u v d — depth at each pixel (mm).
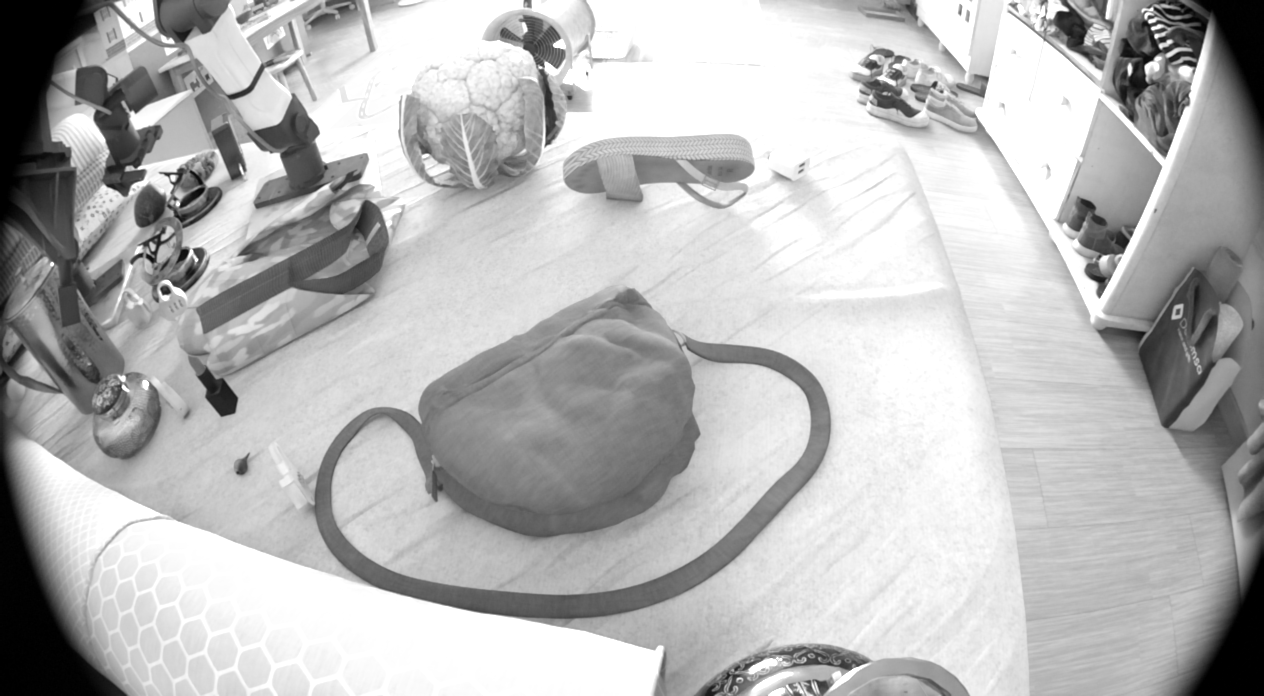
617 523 403
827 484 437
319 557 401
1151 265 1046
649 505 406
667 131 822
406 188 765
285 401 513
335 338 569
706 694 232
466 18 3296
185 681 201
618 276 613
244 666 210
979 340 1257
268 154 925
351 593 276
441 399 393
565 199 714
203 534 304
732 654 350
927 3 2712
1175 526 842
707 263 619
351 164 784
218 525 414
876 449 455
